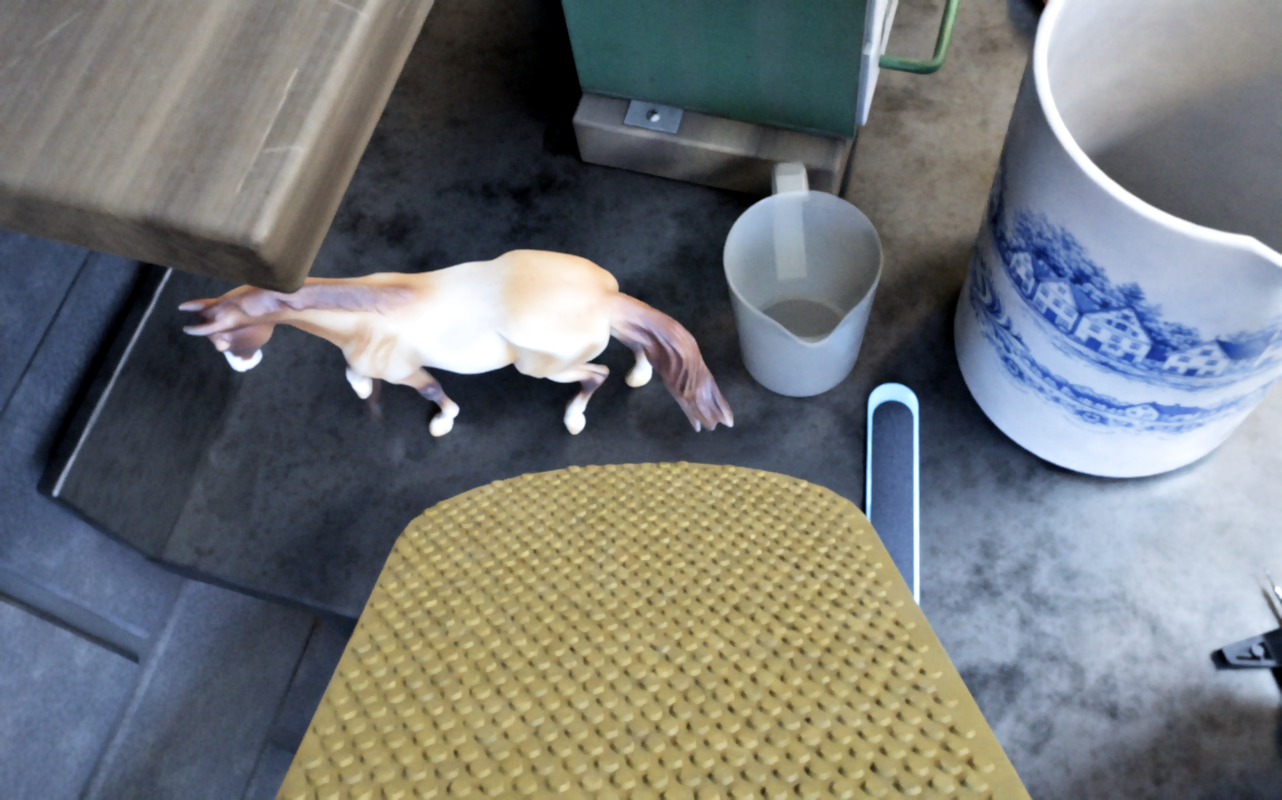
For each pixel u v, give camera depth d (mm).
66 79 242
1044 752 548
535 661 189
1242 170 568
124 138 235
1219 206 597
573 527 245
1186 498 591
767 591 213
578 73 666
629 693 179
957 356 624
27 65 245
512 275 532
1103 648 565
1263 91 526
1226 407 523
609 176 704
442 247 693
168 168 230
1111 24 505
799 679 181
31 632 578
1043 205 457
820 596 210
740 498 260
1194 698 552
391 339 540
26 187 232
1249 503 588
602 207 695
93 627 634
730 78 632
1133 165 602
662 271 673
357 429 649
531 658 191
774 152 653
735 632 198
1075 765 544
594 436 634
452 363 548
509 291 529
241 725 809
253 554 624
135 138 234
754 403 634
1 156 235
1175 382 493
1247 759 539
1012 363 552
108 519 579
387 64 254
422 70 750
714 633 198
